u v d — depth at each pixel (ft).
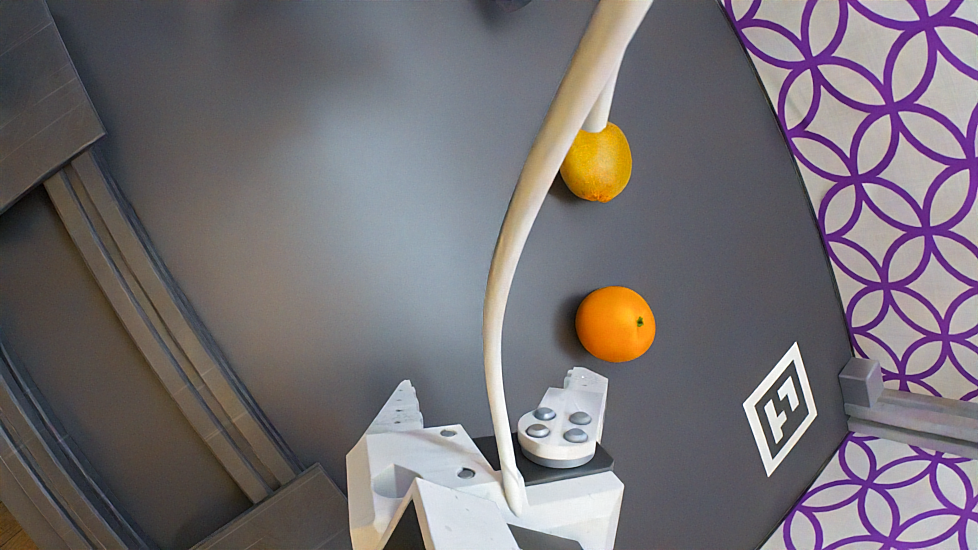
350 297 0.917
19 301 0.710
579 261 1.073
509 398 1.037
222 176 0.825
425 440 0.425
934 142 0.881
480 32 0.966
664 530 1.218
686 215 1.172
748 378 1.286
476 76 0.970
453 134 0.962
